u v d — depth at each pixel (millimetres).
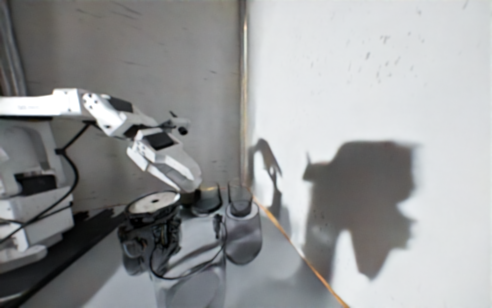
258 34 377
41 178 185
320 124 181
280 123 287
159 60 384
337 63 157
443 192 94
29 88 289
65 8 293
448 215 92
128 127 162
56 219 199
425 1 97
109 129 151
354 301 152
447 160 92
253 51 419
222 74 471
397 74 112
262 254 227
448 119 90
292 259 219
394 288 121
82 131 201
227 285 178
